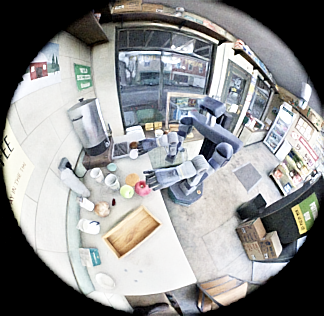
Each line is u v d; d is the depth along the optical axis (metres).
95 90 0.903
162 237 0.381
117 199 0.512
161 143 0.596
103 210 0.404
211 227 1.061
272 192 1.322
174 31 0.615
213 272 0.520
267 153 2.418
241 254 0.622
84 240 0.275
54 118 0.294
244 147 2.507
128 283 0.151
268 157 2.254
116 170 0.665
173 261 0.281
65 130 0.420
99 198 0.494
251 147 2.557
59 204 0.255
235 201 1.329
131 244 0.328
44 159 0.222
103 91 0.965
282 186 1.223
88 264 0.141
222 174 1.761
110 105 1.147
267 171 1.802
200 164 0.380
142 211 0.470
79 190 0.396
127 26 0.403
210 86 1.405
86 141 0.525
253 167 1.904
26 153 0.104
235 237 0.872
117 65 0.842
